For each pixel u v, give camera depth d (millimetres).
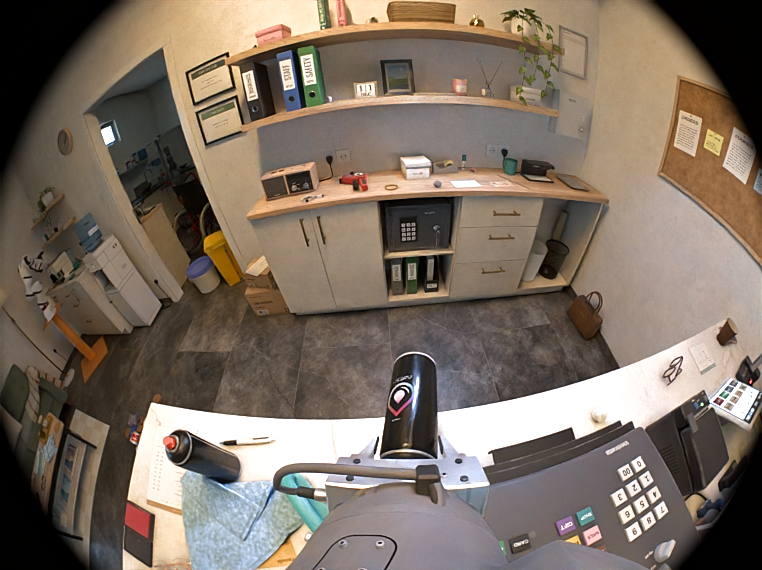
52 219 1112
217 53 801
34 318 1040
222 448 375
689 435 191
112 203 1285
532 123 1206
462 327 1695
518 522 201
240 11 643
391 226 1390
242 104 1071
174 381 1497
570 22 639
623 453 224
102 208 1281
